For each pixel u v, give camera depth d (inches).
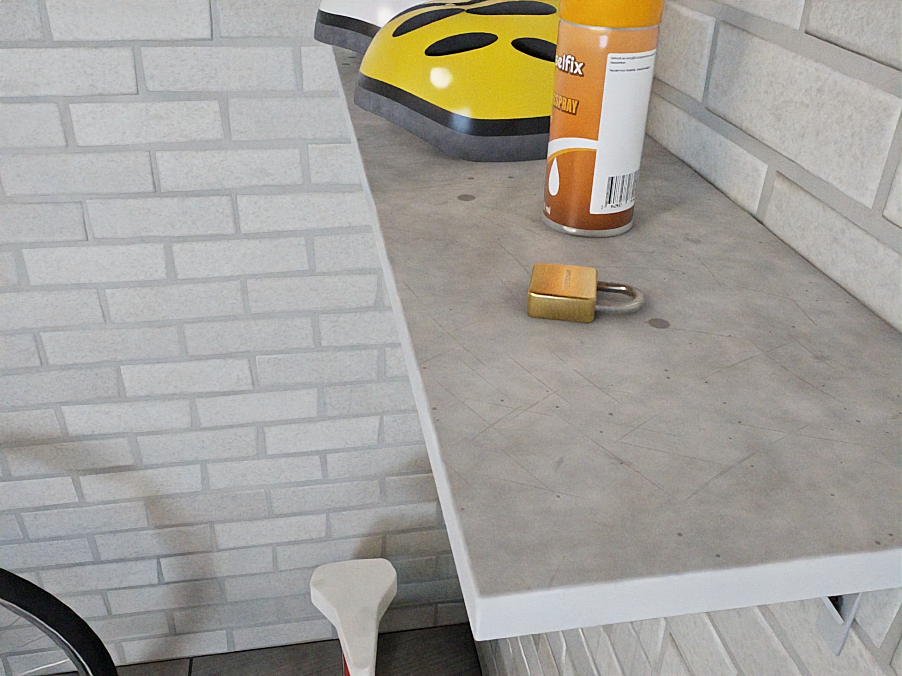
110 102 48.11
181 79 48.10
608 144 20.21
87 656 50.00
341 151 51.72
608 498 12.83
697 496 12.91
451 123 25.91
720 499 12.87
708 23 24.90
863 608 19.55
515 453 13.73
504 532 12.14
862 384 15.76
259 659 71.52
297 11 47.31
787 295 18.87
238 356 57.82
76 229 51.34
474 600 11.22
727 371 16.04
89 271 52.88
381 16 33.97
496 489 12.95
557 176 21.15
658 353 16.56
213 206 52.09
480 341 16.80
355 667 43.70
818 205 20.24
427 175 25.16
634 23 18.85
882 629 18.99
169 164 50.36
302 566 68.46
